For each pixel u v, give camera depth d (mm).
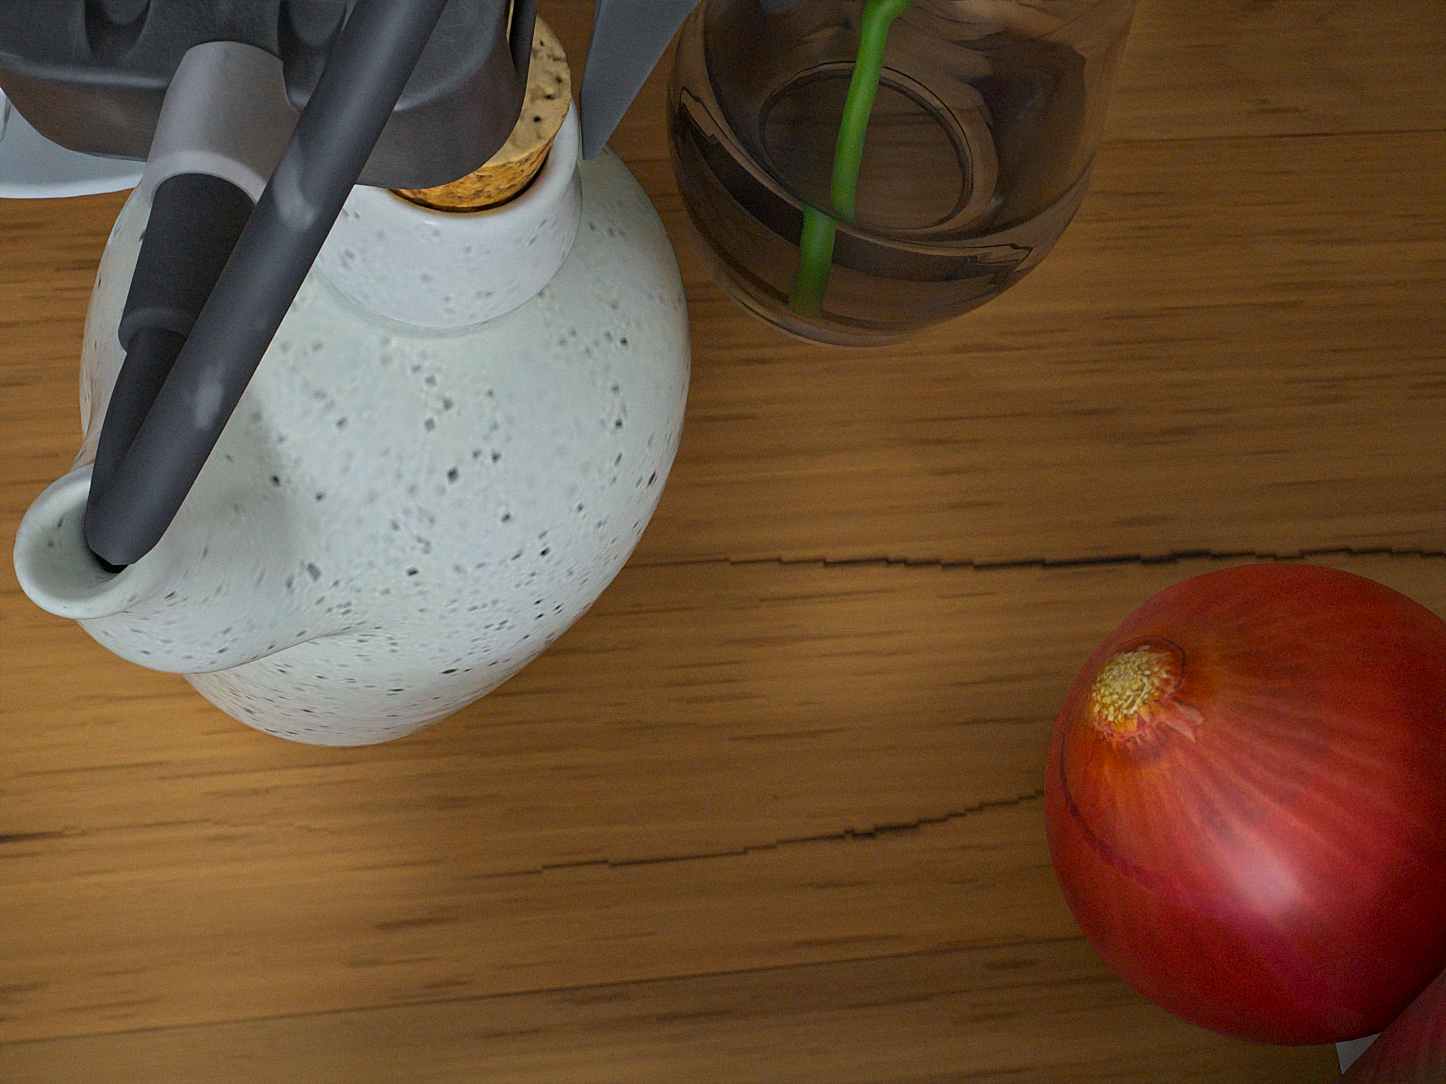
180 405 256
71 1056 511
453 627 464
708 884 542
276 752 536
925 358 587
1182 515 585
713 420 574
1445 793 494
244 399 443
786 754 553
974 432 583
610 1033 529
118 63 292
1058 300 597
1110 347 595
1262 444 594
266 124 288
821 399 580
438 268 425
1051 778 516
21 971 515
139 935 520
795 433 577
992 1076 539
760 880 544
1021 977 546
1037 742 563
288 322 442
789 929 542
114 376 452
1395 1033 483
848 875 547
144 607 422
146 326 277
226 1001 519
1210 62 623
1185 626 502
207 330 252
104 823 526
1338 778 489
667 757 549
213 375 253
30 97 300
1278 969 497
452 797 539
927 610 568
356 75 237
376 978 525
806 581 566
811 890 545
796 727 555
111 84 292
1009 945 548
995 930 548
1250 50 626
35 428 550
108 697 534
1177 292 603
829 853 548
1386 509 594
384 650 467
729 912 541
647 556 562
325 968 524
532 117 414
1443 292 614
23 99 303
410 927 529
